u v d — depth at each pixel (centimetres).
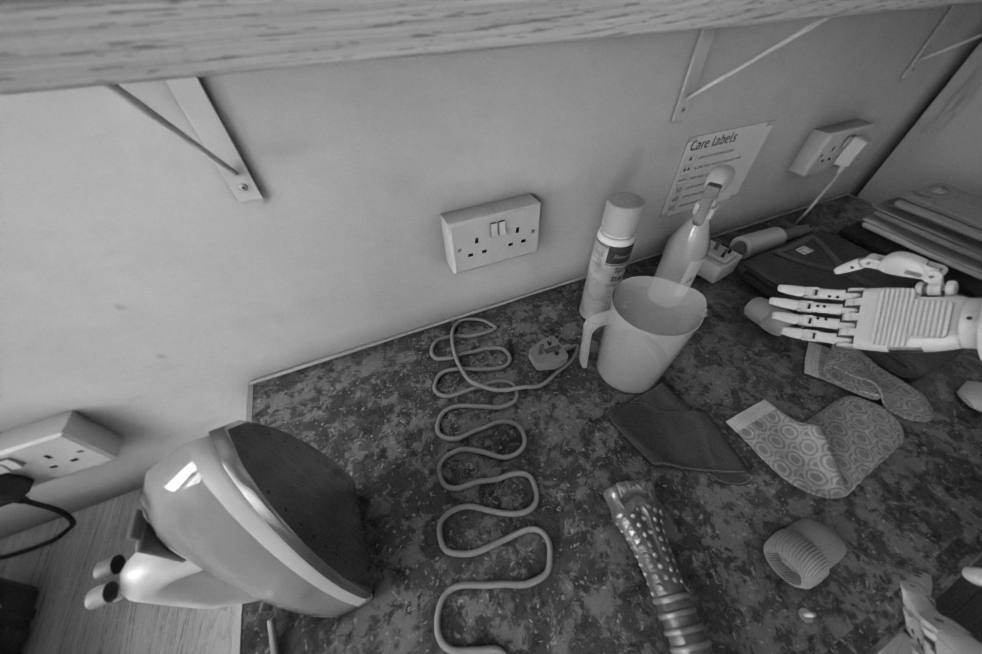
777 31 50.8
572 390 52.6
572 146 49.7
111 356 42.9
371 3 13.4
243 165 34.9
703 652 29.9
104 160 30.9
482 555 38.2
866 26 57.2
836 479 42.0
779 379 53.6
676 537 39.2
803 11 21.7
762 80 55.8
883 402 49.6
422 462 45.4
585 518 40.6
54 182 30.6
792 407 50.2
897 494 42.0
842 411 49.1
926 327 37.6
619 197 48.0
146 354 44.6
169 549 22.5
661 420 48.5
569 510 41.2
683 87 50.2
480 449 45.9
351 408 51.0
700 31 45.7
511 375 54.7
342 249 45.9
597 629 33.9
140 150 31.5
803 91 61.4
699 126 56.9
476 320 62.6
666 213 68.5
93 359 42.2
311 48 13.6
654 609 34.9
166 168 33.0
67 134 29.0
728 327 61.2
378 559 38.1
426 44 15.0
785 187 80.2
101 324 40.0
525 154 47.5
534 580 36.1
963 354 56.5
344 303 51.8
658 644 33.1
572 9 16.4
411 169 42.5
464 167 45.1
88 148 30.0
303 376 55.0
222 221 38.0
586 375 54.5
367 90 35.4
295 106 33.9
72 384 43.3
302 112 34.4
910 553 37.9
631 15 17.7
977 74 71.7
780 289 48.1
